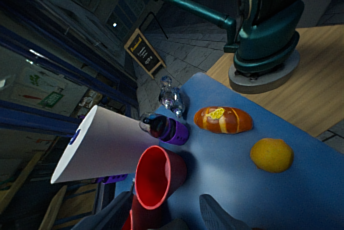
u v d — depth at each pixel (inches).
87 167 6.71
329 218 4.07
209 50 57.75
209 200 2.64
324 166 4.63
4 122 23.93
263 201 5.32
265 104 9.28
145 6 301.75
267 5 5.15
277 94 9.02
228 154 7.26
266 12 5.47
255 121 7.08
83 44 79.46
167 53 100.16
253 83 9.22
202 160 8.24
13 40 39.12
